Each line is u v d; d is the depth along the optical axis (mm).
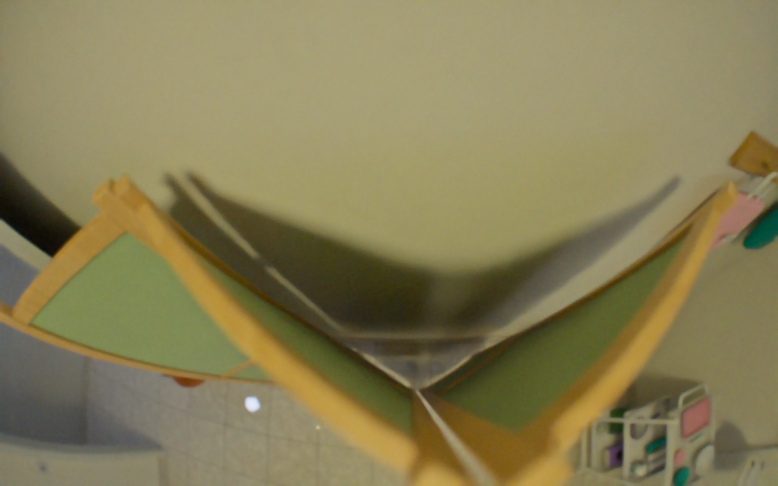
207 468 1262
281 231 513
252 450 1362
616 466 1031
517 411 233
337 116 288
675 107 220
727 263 690
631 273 381
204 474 1235
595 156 318
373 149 333
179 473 1206
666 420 666
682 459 540
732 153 245
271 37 201
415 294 837
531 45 203
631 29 161
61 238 571
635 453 843
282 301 964
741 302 645
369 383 428
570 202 413
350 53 222
